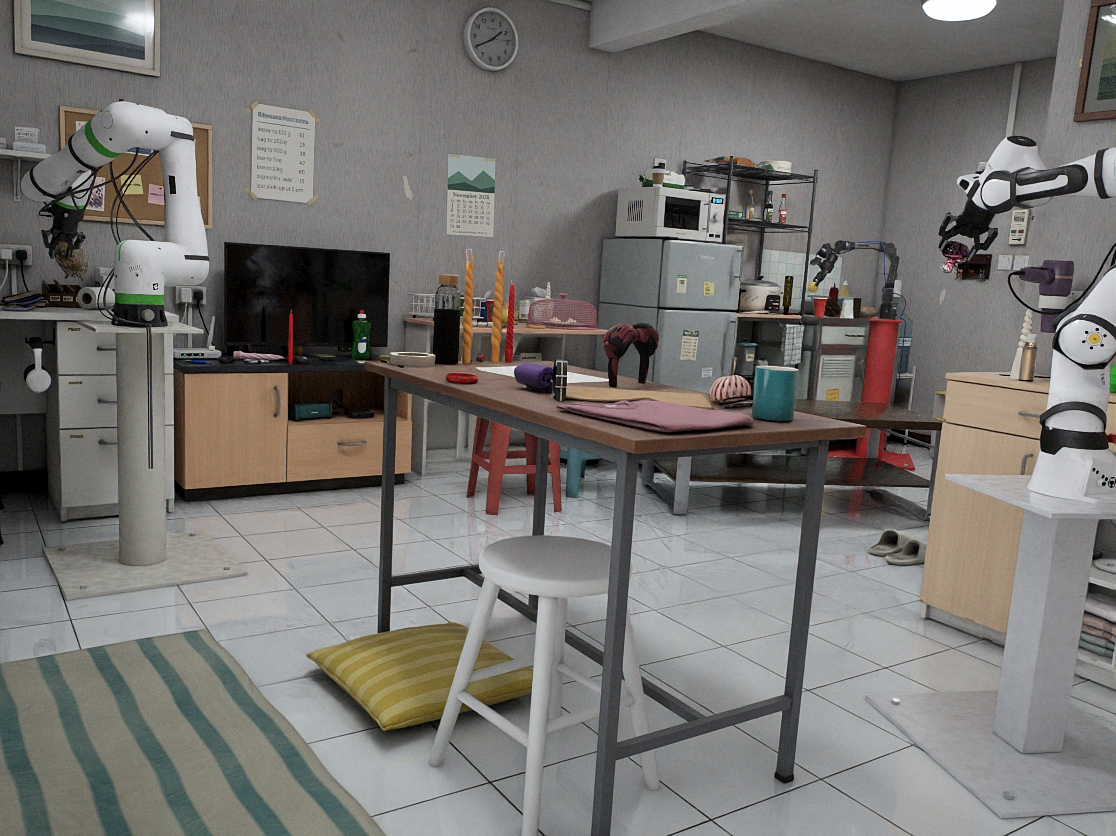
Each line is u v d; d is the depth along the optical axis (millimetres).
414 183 4370
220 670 2184
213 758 1808
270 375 3717
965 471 2677
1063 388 1912
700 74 5192
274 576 2870
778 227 5422
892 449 5886
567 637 2071
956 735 2068
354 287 4107
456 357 2360
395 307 4421
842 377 5507
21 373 3515
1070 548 1934
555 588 1614
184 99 3767
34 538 3100
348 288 4092
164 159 2856
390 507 2331
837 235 6024
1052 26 4674
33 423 3662
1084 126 2722
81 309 3352
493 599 1769
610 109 4903
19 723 1896
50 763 1757
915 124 6008
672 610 2780
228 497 3754
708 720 1706
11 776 1707
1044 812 1784
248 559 3016
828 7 4580
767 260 5716
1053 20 4573
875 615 2841
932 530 2775
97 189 3637
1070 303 2735
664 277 4560
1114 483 1921
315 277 4003
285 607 2621
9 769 1729
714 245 4675
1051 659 1973
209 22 3771
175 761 1789
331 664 2133
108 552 2965
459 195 4506
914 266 6056
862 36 5063
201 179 3843
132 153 3677
